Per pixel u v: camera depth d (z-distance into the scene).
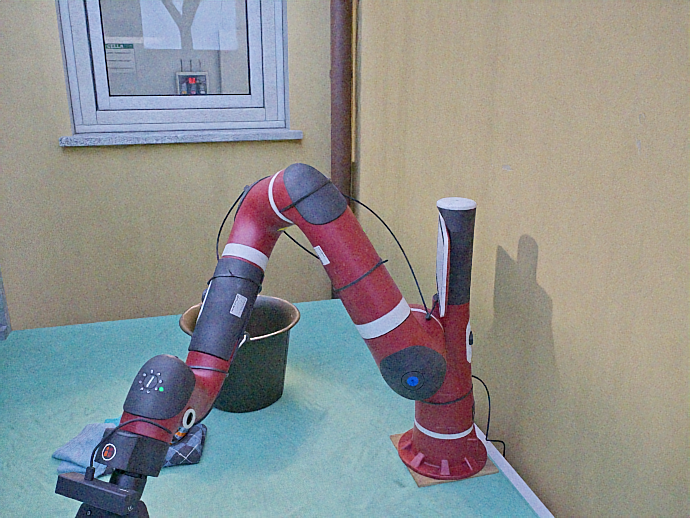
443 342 1.243
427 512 1.276
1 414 1.624
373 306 1.102
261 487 1.349
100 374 1.833
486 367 1.593
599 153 1.116
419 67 1.832
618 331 1.108
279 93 2.467
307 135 2.464
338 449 1.482
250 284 1.146
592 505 1.222
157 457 0.916
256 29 2.385
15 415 1.619
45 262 2.314
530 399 1.405
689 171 0.929
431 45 1.742
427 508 1.287
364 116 2.353
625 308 1.086
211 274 2.516
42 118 2.170
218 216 2.454
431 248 1.861
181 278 2.484
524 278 1.387
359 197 2.498
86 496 0.850
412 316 1.146
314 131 2.468
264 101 2.468
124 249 2.385
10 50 2.082
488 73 1.460
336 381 1.798
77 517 0.902
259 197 1.143
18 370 1.855
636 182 1.035
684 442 0.983
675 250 0.968
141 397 0.921
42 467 1.413
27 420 1.597
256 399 1.625
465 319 1.324
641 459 1.079
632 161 1.040
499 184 1.455
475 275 1.608
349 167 2.454
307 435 1.538
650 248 1.017
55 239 2.300
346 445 1.498
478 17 1.482
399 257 2.124
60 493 0.866
